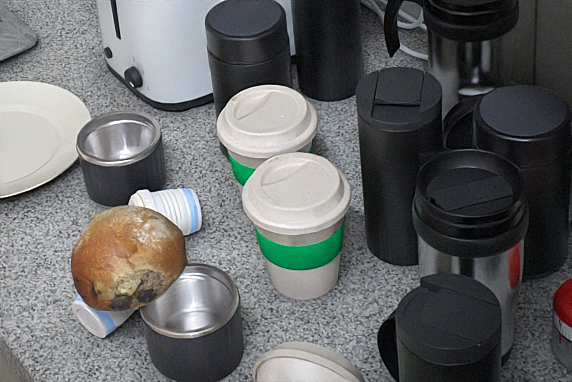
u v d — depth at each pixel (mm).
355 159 1412
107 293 1169
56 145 1480
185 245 1208
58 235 1371
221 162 1433
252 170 1304
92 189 1386
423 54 1531
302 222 1192
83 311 1237
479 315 990
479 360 979
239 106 1327
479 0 1321
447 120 1343
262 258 1310
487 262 1087
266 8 1365
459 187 1109
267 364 1102
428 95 1201
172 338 1159
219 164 1431
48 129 1505
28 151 1478
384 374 1181
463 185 1110
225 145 1302
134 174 1360
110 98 1547
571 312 1134
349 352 1204
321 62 1466
